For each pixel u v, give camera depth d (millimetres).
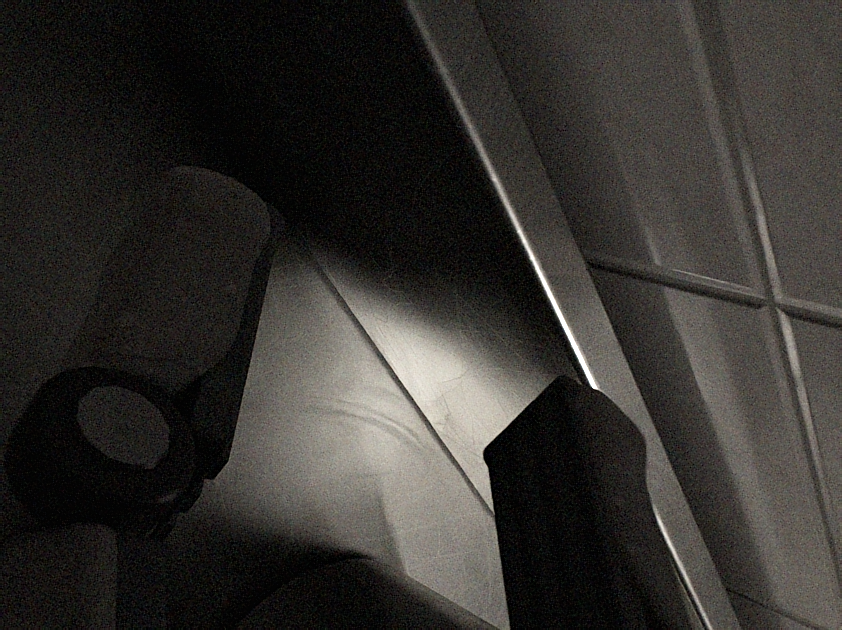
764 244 216
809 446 272
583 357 253
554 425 109
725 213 215
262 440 315
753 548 351
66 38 237
